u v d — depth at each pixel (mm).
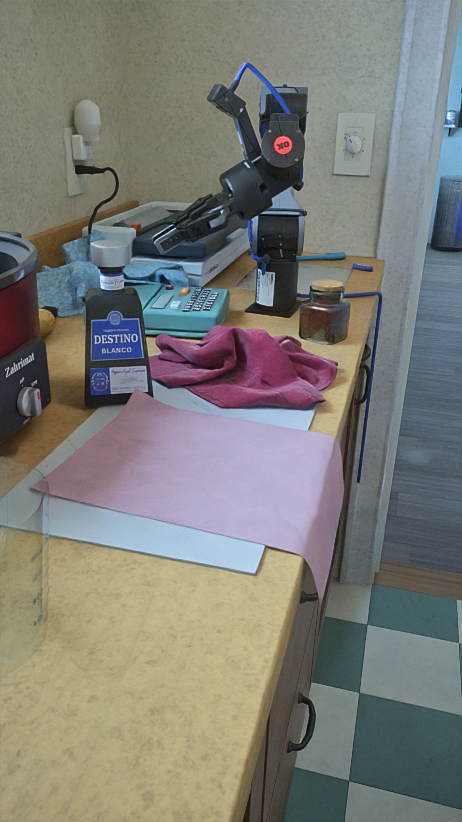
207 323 970
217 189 1556
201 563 514
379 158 1439
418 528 2144
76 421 734
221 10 1402
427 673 1603
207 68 1455
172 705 397
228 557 520
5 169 1111
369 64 1371
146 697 402
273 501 592
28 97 1147
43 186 1231
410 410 2954
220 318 1002
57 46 1214
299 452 675
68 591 485
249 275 1344
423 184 1425
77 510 574
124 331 732
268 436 705
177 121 1517
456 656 1654
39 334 708
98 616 463
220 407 767
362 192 1476
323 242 1542
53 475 624
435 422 2850
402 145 1401
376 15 1333
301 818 1275
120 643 440
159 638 445
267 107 930
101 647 437
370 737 1439
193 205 972
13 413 627
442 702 1527
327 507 612
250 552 527
